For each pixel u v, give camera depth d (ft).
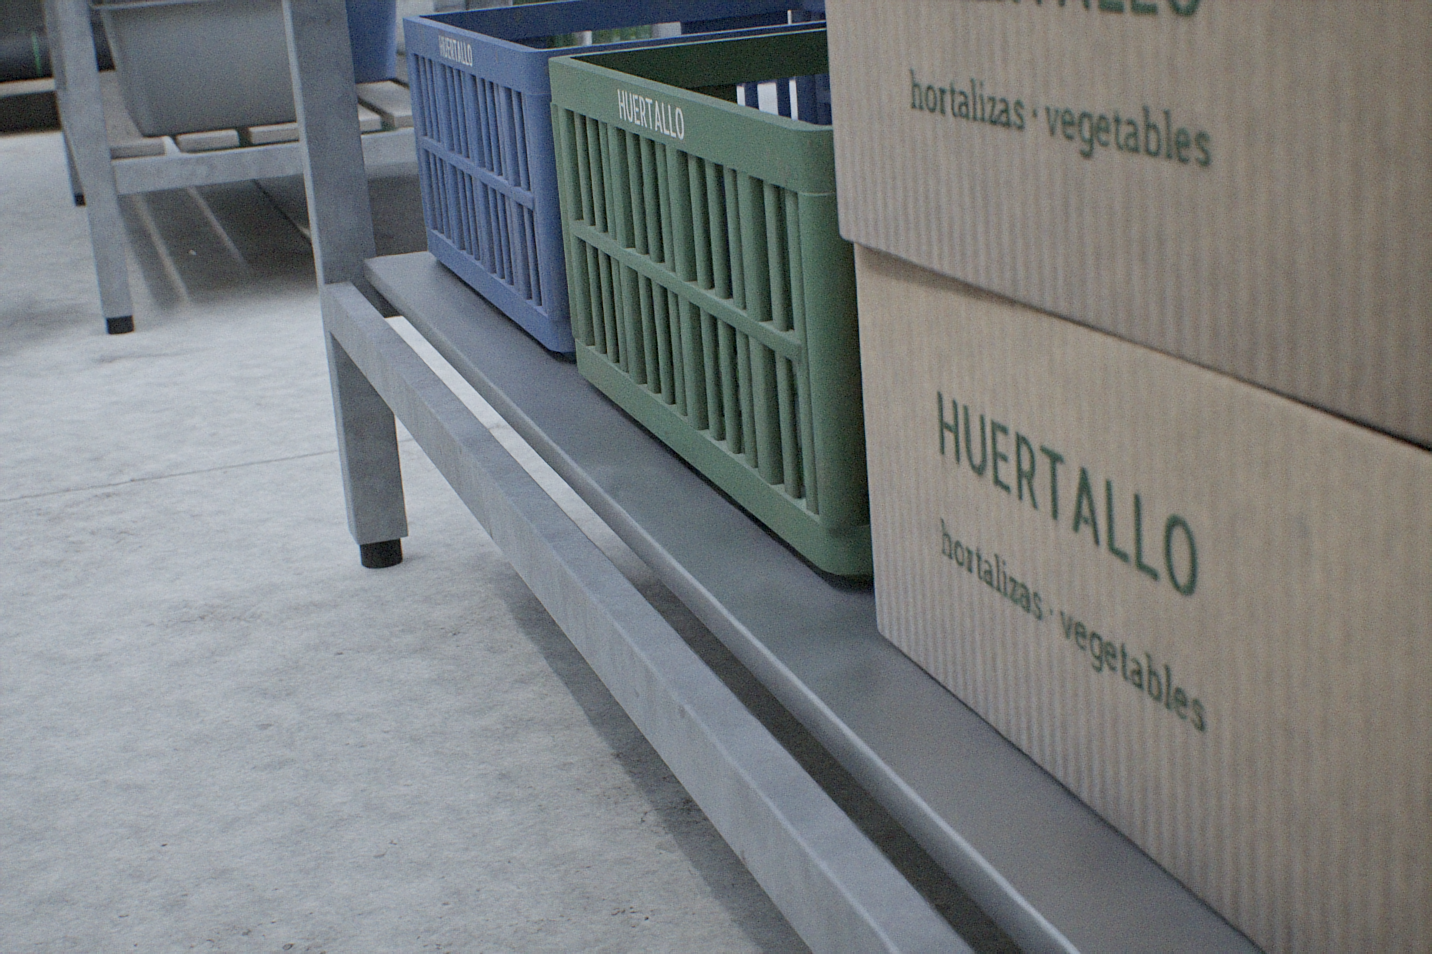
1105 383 1.894
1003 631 2.195
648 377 3.424
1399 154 1.456
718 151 2.867
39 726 4.673
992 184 2.034
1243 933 1.808
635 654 2.724
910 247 2.234
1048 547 2.060
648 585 5.253
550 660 4.815
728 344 2.995
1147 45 1.735
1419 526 1.477
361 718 4.572
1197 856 1.864
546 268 3.993
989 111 2.016
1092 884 1.923
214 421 7.202
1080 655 2.028
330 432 6.938
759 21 5.314
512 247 4.282
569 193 3.724
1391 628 1.528
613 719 4.459
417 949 3.576
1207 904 1.864
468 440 3.772
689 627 4.948
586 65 3.557
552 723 4.464
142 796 4.268
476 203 4.570
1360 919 1.626
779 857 2.242
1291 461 1.621
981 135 2.039
